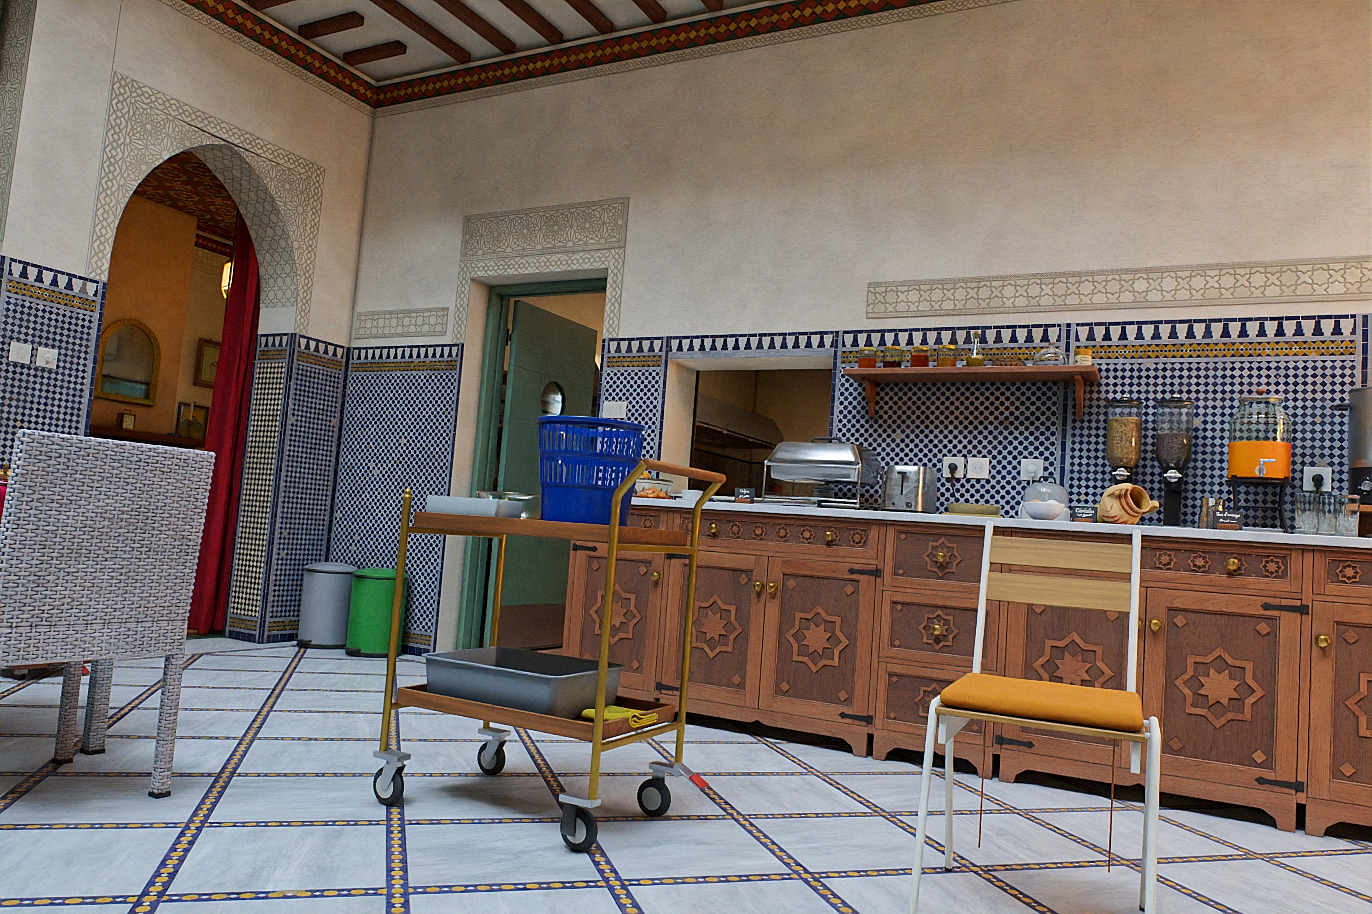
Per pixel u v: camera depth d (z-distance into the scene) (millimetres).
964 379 3930
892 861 2354
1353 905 2261
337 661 4797
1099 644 3185
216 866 1991
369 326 5617
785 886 2129
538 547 5758
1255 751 2951
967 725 3351
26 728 2995
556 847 2276
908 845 2492
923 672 3432
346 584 5247
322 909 1820
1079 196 3864
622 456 2484
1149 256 3721
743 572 3802
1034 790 3185
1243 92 3627
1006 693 1938
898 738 3449
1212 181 3645
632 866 2185
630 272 4820
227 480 5333
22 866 1907
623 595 4038
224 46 4893
